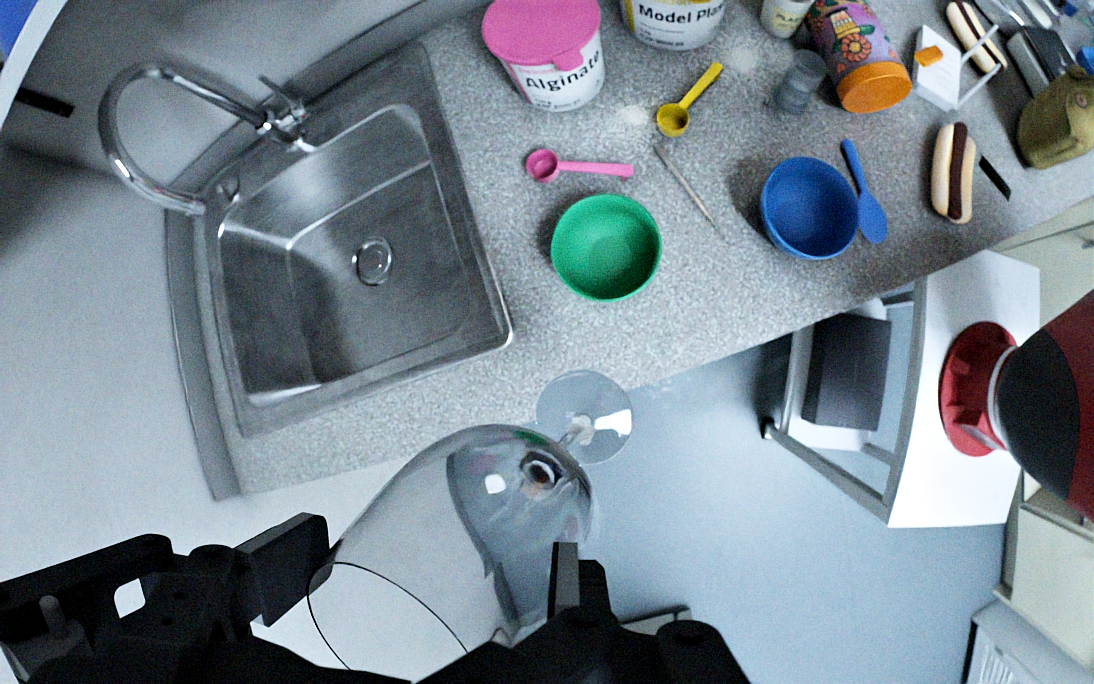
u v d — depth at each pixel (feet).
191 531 1.647
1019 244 2.548
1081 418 0.421
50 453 1.018
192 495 1.746
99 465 1.266
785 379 4.163
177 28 1.111
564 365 1.670
